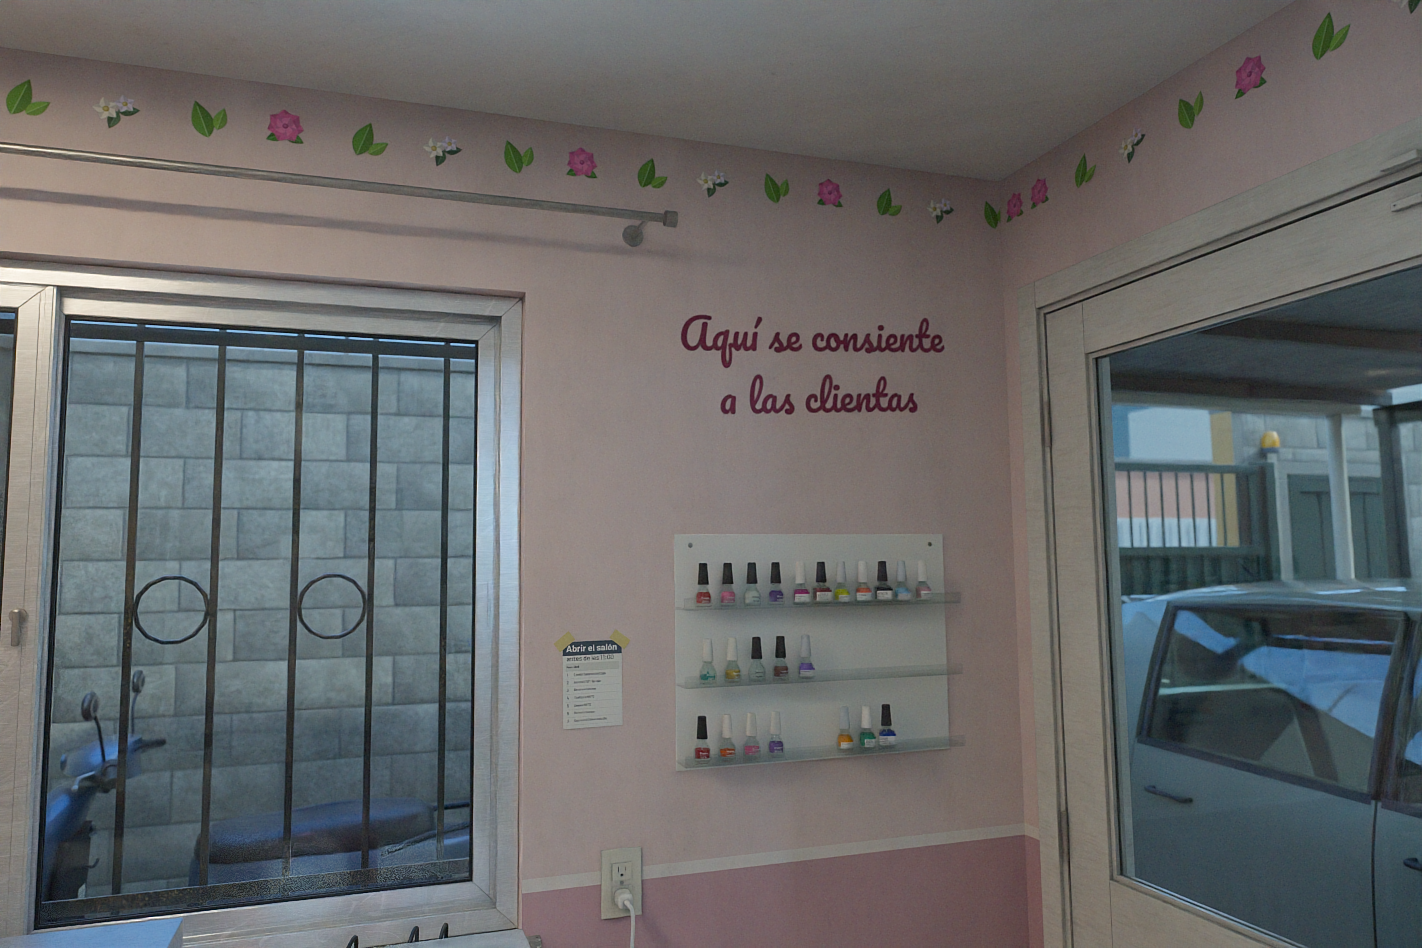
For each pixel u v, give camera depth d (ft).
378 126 5.551
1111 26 4.901
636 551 5.807
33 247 4.946
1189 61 5.255
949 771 6.342
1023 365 6.525
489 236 5.697
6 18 4.724
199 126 5.246
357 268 5.443
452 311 5.717
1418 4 4.133
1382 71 4.275
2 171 4.933
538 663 5.563
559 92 5.524
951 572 6.482
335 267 5.406
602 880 5.549
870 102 5.685
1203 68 5.204
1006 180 6.813
